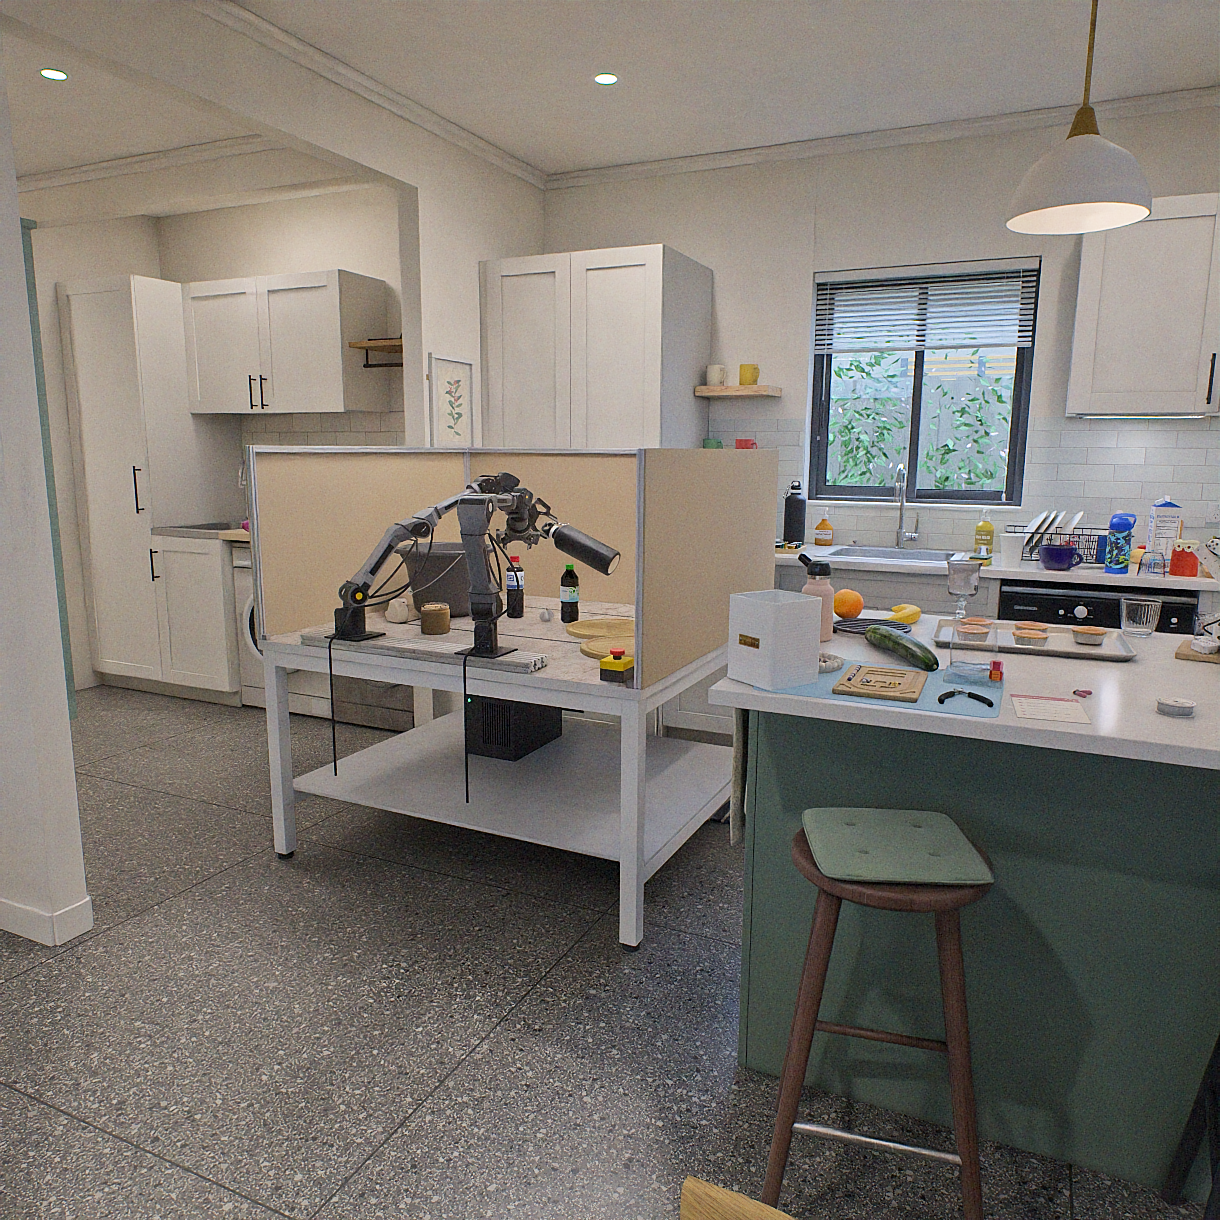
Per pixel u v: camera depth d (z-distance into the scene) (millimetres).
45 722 2390
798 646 1613
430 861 2978
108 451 4771
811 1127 1510
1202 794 1544
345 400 4442
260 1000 2225
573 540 3035
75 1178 1681
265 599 2886
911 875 1418
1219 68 3098
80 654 5024
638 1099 1896
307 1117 1838
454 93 3365
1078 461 3637
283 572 2944
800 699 1545
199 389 4826
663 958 2421
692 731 3973
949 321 3790
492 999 2236
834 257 3918
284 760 2935
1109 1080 1679
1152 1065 1643
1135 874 1607
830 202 3891
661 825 2691
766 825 1888
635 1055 2033
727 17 2757
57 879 2455
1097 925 1646
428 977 2326
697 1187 660
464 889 2791
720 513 2716
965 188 3668
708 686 3847
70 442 4877
